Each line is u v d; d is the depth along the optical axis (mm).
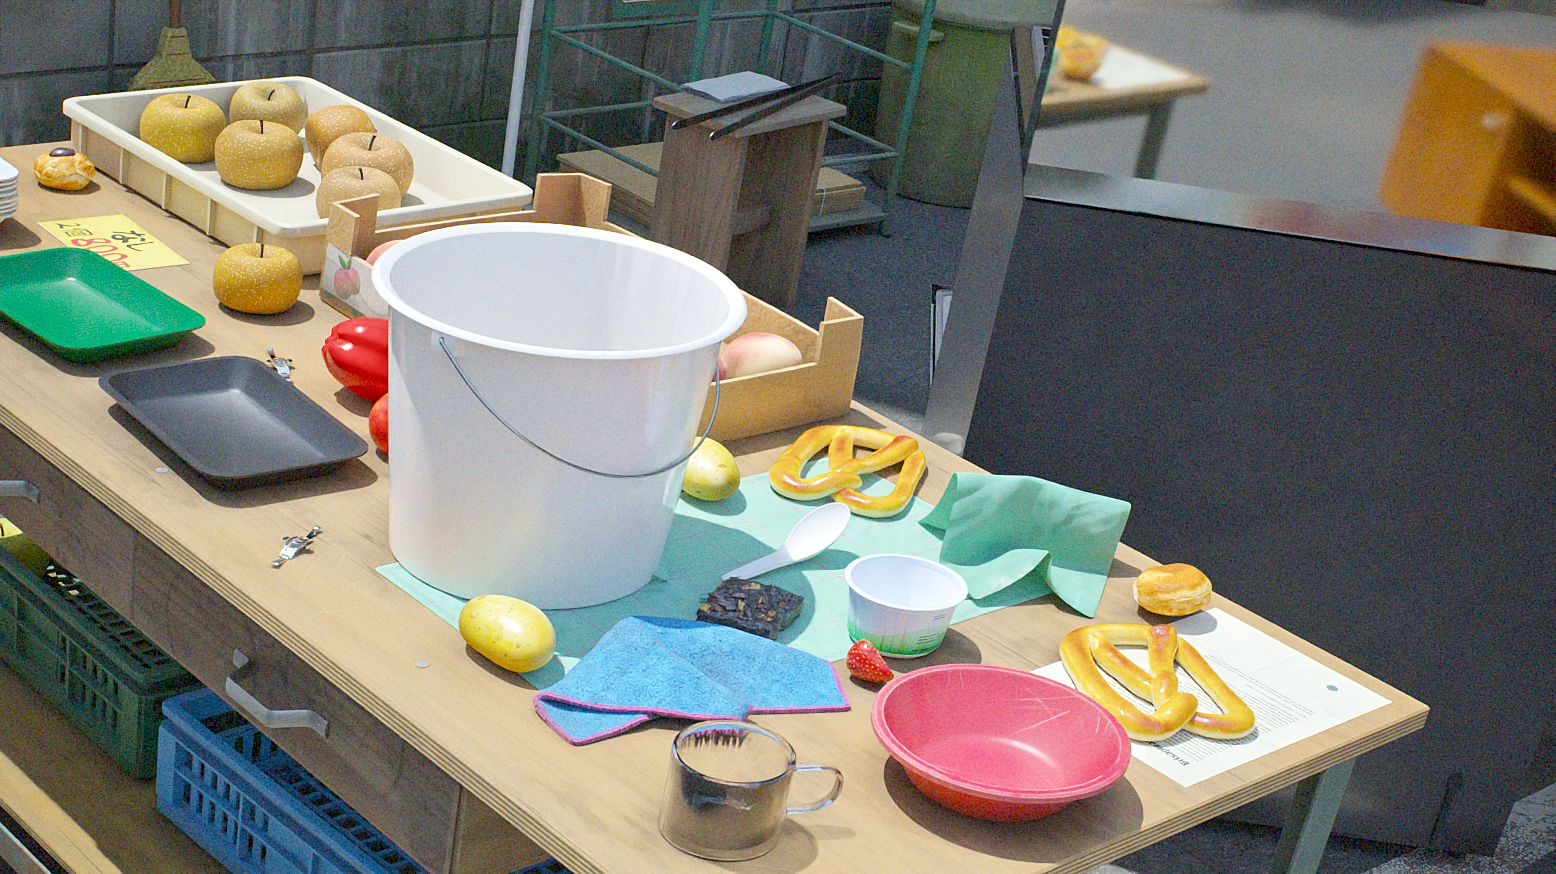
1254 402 2774
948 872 1619
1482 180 2690
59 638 2539
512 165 4606
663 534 1912
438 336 1738
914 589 1925
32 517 2200
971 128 5177
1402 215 2716
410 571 1892
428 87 4781
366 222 2372
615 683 1749
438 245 1908
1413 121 2661
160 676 2409
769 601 1899
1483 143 2669
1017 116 2944
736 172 4272
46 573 2803
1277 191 2710
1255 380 2760
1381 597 2893
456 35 4764
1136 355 2752
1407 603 2895
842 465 2139
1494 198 2700
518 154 5018
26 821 2385
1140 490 2839
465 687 1753
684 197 4367
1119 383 2771
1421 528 2843
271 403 2126
